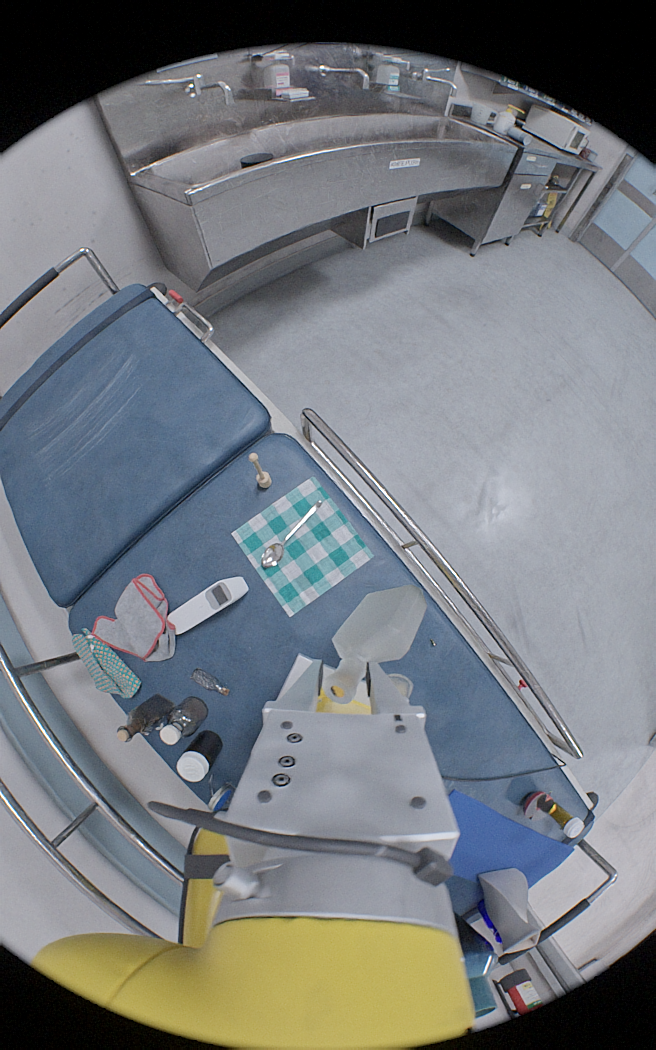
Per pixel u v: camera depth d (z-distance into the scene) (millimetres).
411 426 1340
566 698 1216
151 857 315
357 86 406
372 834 84
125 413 520
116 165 451
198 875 161
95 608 482
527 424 1354
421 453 1327
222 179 467
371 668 250
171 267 942
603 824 1117
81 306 882
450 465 1323
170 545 496
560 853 423
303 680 227
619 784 1149
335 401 1348
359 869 60
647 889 955
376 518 584
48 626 604
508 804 449
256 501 503
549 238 1575
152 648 452
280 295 1419
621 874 1033
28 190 322
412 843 81
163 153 477
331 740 141
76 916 181
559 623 1255
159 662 475
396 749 132
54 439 515
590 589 1272
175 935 262
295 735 144
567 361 1409
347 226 947
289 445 516
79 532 496
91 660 462
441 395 1360
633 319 1500
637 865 1033
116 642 462
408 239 1495
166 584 488
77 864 263
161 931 253
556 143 621
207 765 384
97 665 450
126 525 498
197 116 386
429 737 466
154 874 342
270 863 65
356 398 1351
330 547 496
